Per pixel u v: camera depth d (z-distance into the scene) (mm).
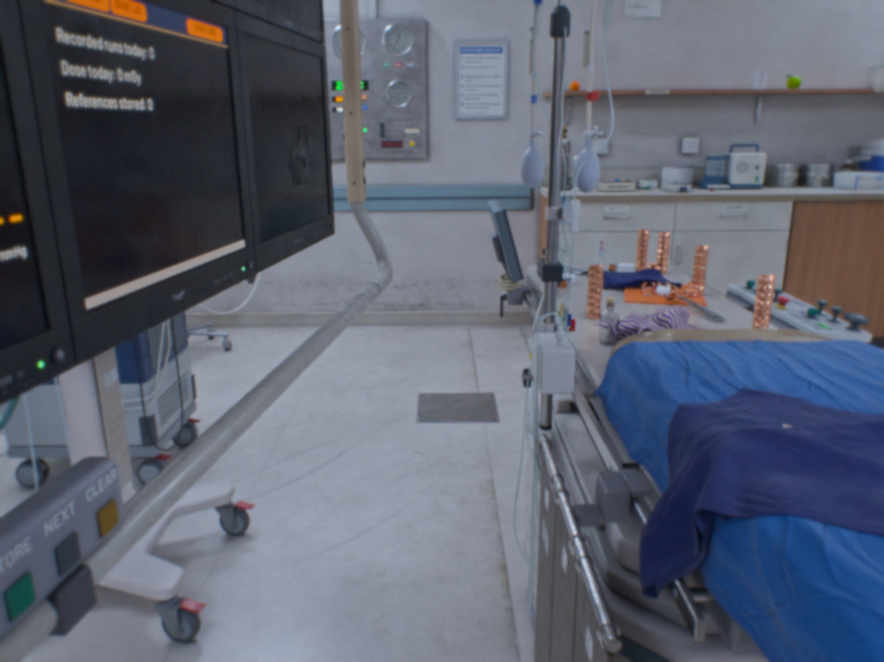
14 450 2463
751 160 3939
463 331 4464
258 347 4166
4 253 567
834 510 680
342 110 4139
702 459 795
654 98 4181
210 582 2001
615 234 3819
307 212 1308
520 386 3507
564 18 1223
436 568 2058
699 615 691
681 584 738
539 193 4332
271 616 1859
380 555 2122
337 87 4104
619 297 1904
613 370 1188
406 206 4327
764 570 644
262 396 844
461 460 2727
